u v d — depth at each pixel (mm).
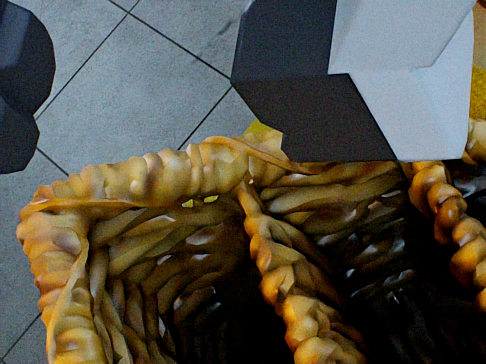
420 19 62
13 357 1760
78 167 1890
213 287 504
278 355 559
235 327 540
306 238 471
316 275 456
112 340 406
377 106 74
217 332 532
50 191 402
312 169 449
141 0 2016
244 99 77
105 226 428
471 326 558
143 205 417
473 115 600
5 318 1804
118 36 1997
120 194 411
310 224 495
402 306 580
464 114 84
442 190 450
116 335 408
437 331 563
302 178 461
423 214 476
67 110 1964
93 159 1884
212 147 430
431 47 65
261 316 520
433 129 76
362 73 70
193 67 1886
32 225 399
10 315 1803
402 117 75
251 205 430
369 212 515
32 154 103
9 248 1871
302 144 82
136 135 1869
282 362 561
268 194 466
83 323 370
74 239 395
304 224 495
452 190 452
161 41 1946
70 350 363
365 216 512
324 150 83
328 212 500
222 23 1906
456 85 81
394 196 504
